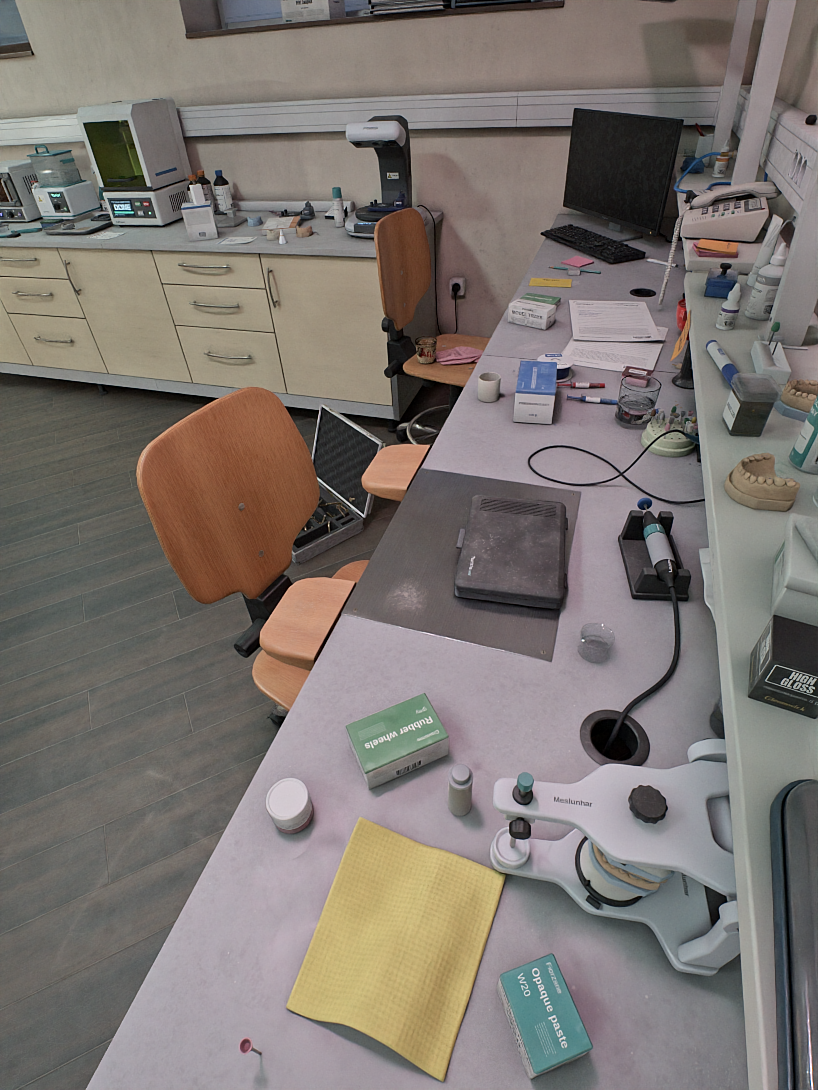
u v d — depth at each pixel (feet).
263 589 3.839
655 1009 1.458
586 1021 1.449
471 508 2.929
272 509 3.727
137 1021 1.494
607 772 1.460
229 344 8.672
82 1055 3.466
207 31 7.777
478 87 7.273
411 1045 1.386
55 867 4.321
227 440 3.341
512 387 4.081
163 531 3.003
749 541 1.795
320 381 8.580
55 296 9.150
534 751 2.017
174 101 8.560
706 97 6.479
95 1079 1.407
